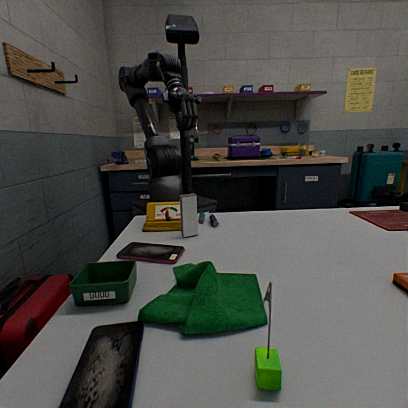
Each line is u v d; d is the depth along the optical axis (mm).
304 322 324
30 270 1115
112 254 541
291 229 656
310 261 483
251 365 265
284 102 2376
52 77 1303
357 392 233
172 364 269
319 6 2186
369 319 326
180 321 316
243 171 1941
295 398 230
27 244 1101
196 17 2180
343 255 503
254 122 2398
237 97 2141
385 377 247
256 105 2376
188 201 603
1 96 979
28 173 1122
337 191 1982
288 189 1966
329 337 298
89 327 327
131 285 385
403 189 2625
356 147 2502
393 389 235
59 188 1368
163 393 238
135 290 406
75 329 324
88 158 1744
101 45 2055
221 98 2166
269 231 647
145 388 243
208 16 2181
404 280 380
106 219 2048
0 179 962
